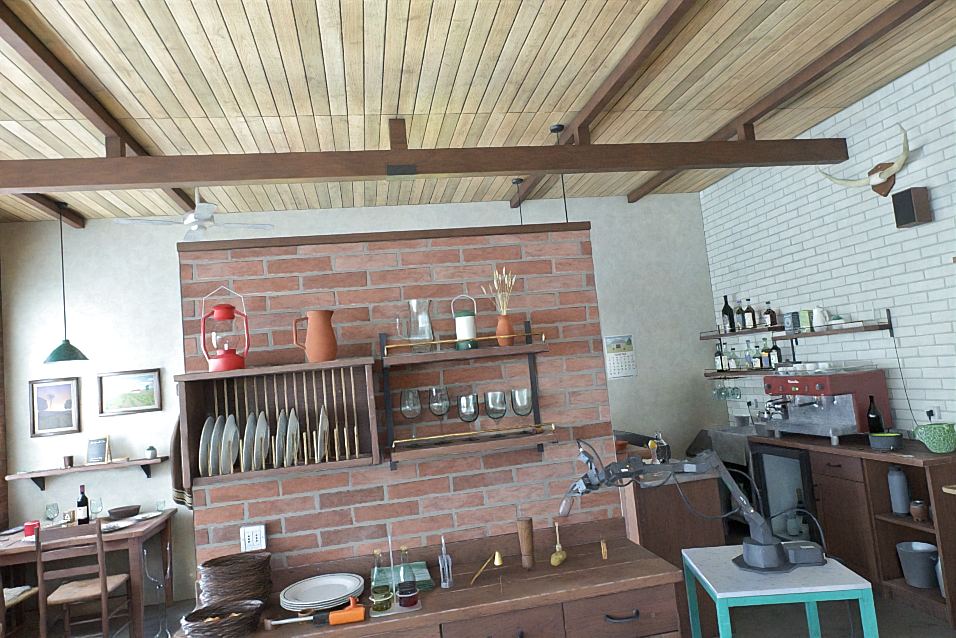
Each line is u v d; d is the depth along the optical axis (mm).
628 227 6006
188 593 4969
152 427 5045
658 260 6029
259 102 3365
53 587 4800
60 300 5016
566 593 1913
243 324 2255
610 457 2460
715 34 3114
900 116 3876
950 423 3408
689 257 6093
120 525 4395
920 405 3902
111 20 2526
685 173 5489
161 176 3444
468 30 2857
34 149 3678
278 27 2689
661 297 5993
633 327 5910
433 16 2720
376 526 2269
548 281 2487
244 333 2254
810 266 4754
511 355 2427
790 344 5042
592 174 5251
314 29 2730
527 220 5822
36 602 4769
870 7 3001
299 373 2259
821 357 4713
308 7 2568
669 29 2870
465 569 2212
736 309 5727
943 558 3268
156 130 3583
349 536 2247
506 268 2460
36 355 4942
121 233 5152
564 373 2462
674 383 5928
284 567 2180
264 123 3635
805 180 4731
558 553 2177
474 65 3188
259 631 1823
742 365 5711
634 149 3998
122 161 3414
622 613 1964
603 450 2459
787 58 3456
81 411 4961
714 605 3437
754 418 5591
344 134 3904
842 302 4464
